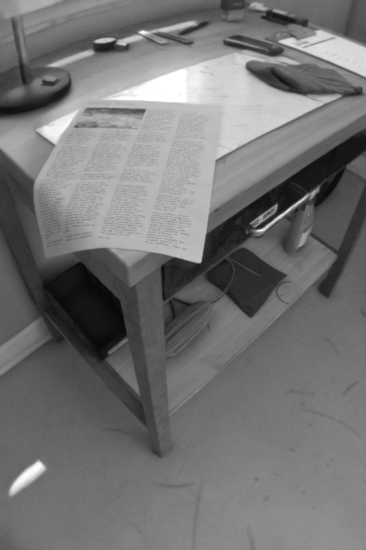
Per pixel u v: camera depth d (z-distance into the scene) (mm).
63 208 433
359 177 1932
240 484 1089
